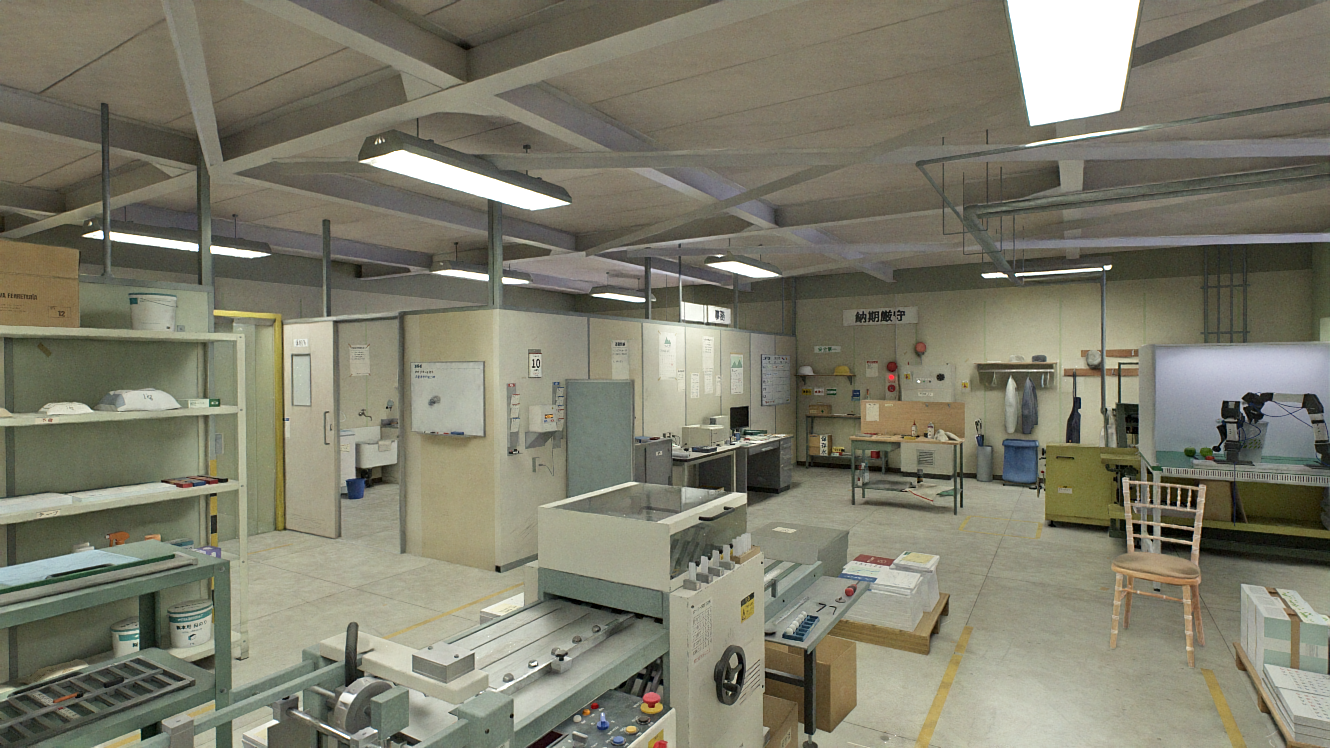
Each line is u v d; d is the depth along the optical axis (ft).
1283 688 9.379
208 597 12.965
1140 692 10.731
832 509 24.525
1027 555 18.460
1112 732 9.573
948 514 23.579
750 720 6.898
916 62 10.379
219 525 22.653
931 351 31.903
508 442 17.325
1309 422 16.604
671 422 24.434
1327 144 12.210
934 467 30.772
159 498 11.056
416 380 18.701
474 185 13.165
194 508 12.803
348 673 4.227
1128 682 11.070
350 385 29.729
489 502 17.350
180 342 12.605
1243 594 11.402
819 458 34.816
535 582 6.658
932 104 12.057
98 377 11.545
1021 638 12.875
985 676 11.317
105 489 11.144
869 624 12.619
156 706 5.391
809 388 34.964
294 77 10.764
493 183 12.896
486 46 9.593
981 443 30.159
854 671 10.296
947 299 31.508
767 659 10.201
